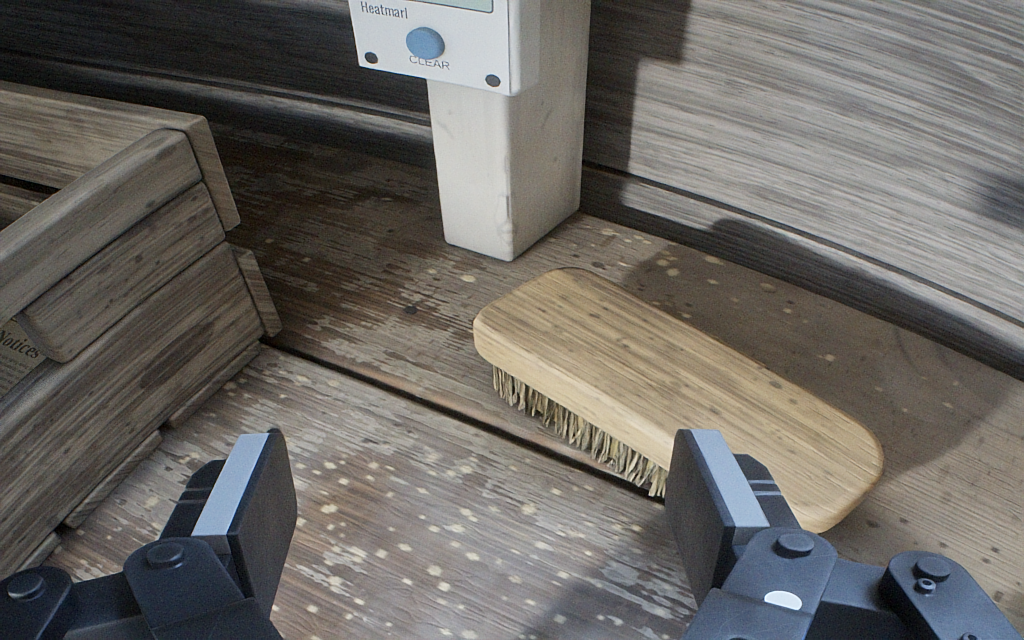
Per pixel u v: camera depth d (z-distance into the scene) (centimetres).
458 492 32.8
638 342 30.5
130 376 29.1
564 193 37.5
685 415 29.2
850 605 11.6
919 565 11.4
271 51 39.7
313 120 44.5
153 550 10.7
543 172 34.5
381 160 41.7
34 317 23.3
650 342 30.5
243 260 30.3
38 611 9.8
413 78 38.6
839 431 29.3
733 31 29.0
